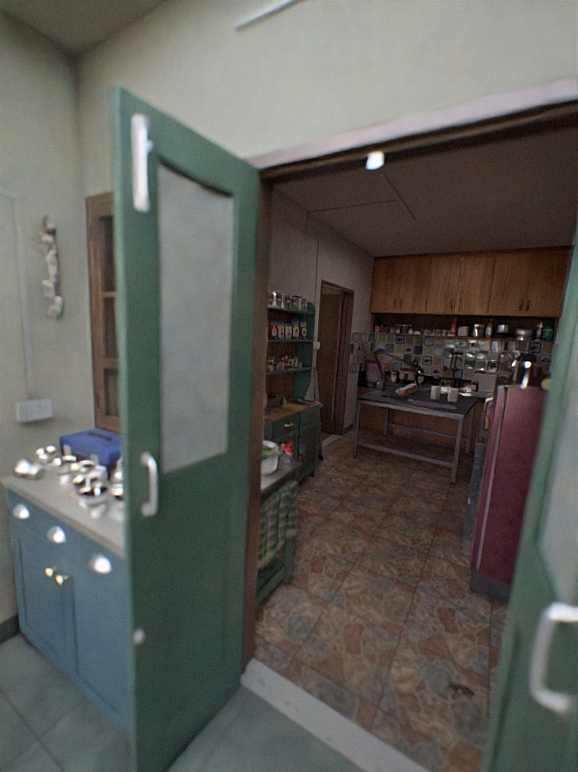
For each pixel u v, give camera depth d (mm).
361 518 2878
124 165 798
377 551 2455
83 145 1619
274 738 1305
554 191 2680
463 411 3636
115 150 793
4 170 1403
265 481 1747
